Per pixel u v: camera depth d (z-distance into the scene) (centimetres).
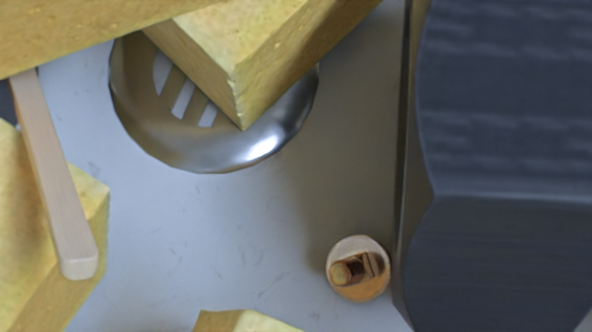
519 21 34.6
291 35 39.6
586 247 34.8
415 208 34.5
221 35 38.1
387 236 43.3
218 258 43.2
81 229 33.7
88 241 33.4
